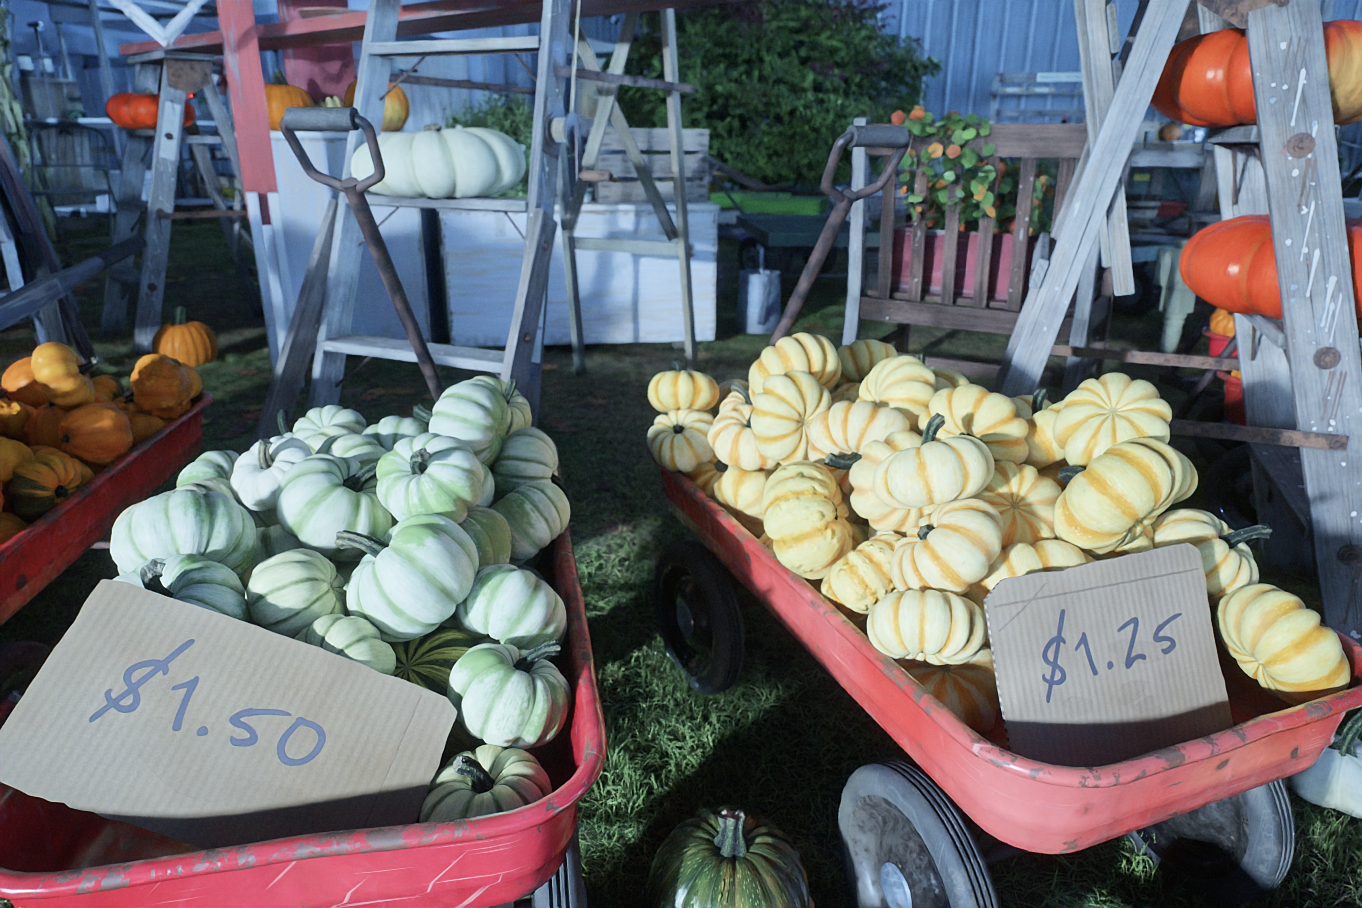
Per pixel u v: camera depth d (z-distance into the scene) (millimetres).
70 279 1916
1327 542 1248
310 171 1053
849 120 8097
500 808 657
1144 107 1199
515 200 1901
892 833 854
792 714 1281
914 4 11055
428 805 667
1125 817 706
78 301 4423
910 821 808
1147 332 3875
